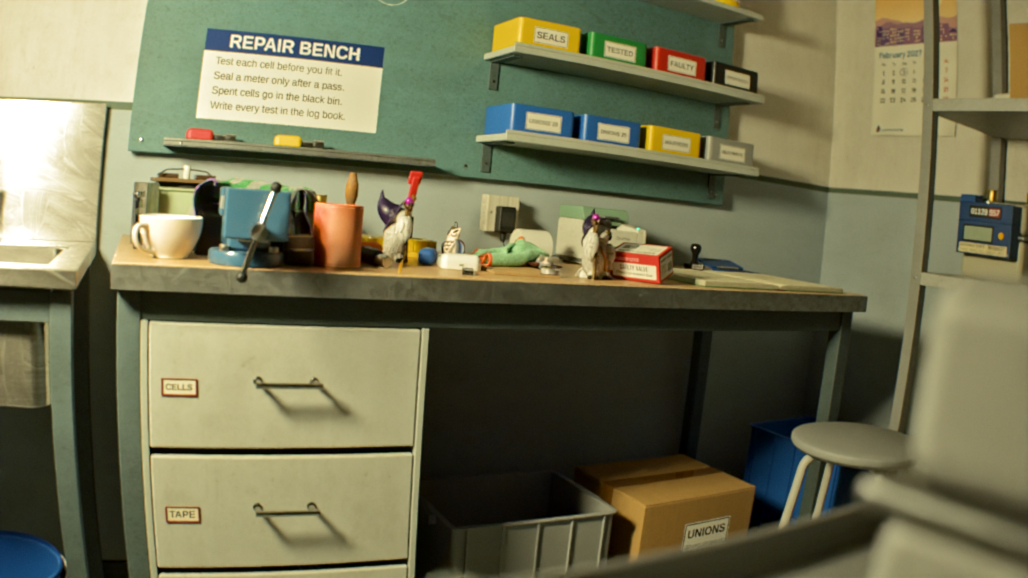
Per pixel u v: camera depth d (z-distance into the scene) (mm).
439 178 1962
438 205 1969
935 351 252
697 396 2322
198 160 1695
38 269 1077
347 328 1304
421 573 1730
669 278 1732
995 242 1660
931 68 1732
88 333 1565
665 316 1591
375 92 1826
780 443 2221
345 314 1303
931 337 256
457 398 2051
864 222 2427
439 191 1966
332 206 1303
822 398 1873
